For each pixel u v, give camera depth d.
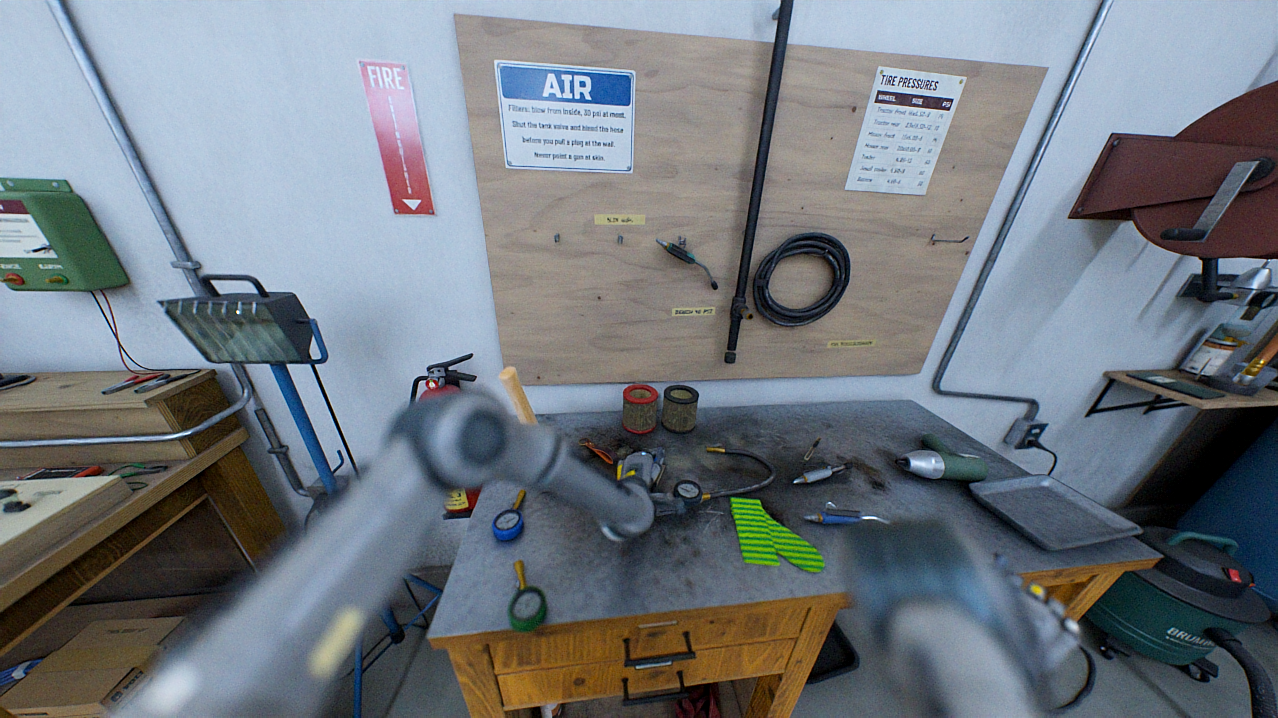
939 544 0.236
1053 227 1.045
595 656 0.637
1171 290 1.195
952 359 1.210
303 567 0.217
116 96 0.691
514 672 0.635
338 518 0.241
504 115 0.759
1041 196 1.000
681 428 0.999
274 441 1.024
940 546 0.235
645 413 0.982
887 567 0.242
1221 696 1.202
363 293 0.898
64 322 0.846
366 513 0.245
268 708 0.186
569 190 0.836
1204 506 1.445
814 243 0.927
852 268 1.005
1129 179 0.930
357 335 0.940
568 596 0.586
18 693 0.846
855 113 0.839
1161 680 1.238
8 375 0.817
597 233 0.885
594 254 0.905
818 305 1.006
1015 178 0.969
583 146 0.801
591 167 0.820
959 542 0.232
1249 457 1.348
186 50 0.675
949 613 0.212
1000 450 1.439
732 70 0.774
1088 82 0.887
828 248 0.938
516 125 0.769
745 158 0.852
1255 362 0.835
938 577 0.225
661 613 0.574
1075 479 1.581
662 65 0.756
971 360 1.222
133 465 0.821
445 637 0.535
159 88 0.693
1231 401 1.122
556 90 0.752
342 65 0.710
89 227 0.756
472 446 0.301
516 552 0.656
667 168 0.841
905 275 1.034
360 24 0.688
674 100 0.785
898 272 1.027
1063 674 1.246
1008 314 1.159
